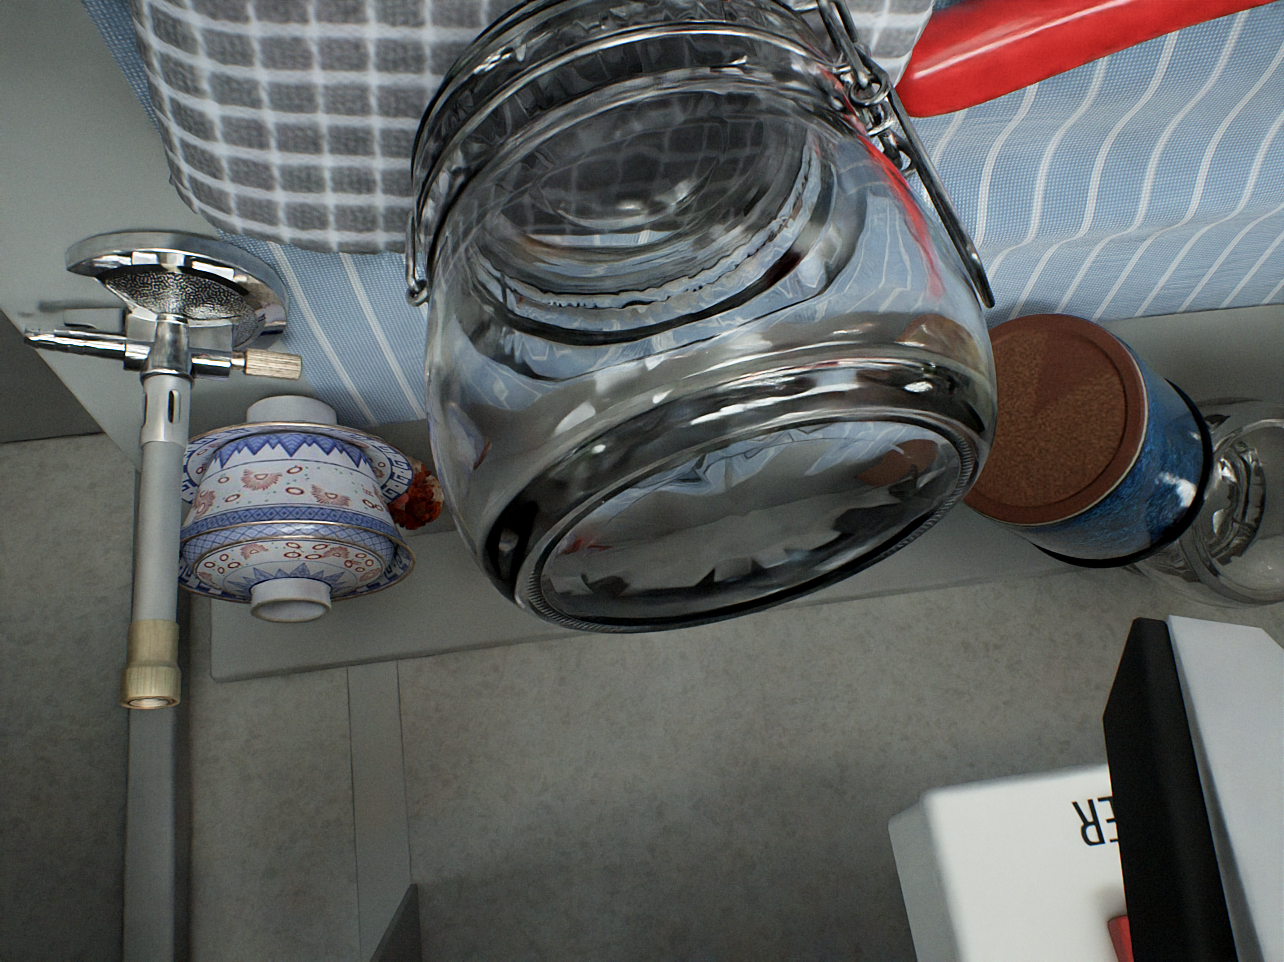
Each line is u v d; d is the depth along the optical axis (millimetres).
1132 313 546
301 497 453
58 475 680
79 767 615
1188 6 291
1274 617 691
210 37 221
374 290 436
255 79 231
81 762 616
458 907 598
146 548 375
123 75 325
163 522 380
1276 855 53
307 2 216
